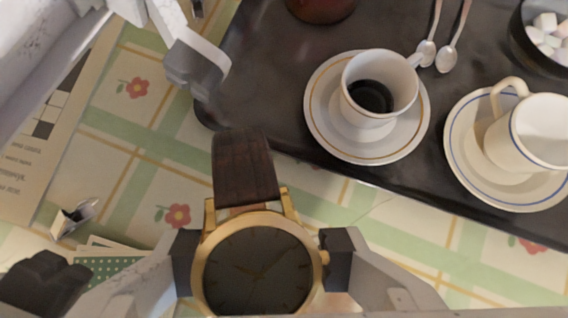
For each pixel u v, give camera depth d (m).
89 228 0.271
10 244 0.269
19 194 0.277
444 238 0.260
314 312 0.247
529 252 0.256
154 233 0.268
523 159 0.219
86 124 0.297
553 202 0.245
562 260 0.253
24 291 0.075
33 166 0.284
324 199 0.272
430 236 0.261
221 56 0.095
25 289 0.075
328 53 0.307
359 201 0.270
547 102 0.230
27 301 0.075
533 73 0.296
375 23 0.315
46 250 0.091
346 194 0.272
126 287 0.076
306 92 0.276
